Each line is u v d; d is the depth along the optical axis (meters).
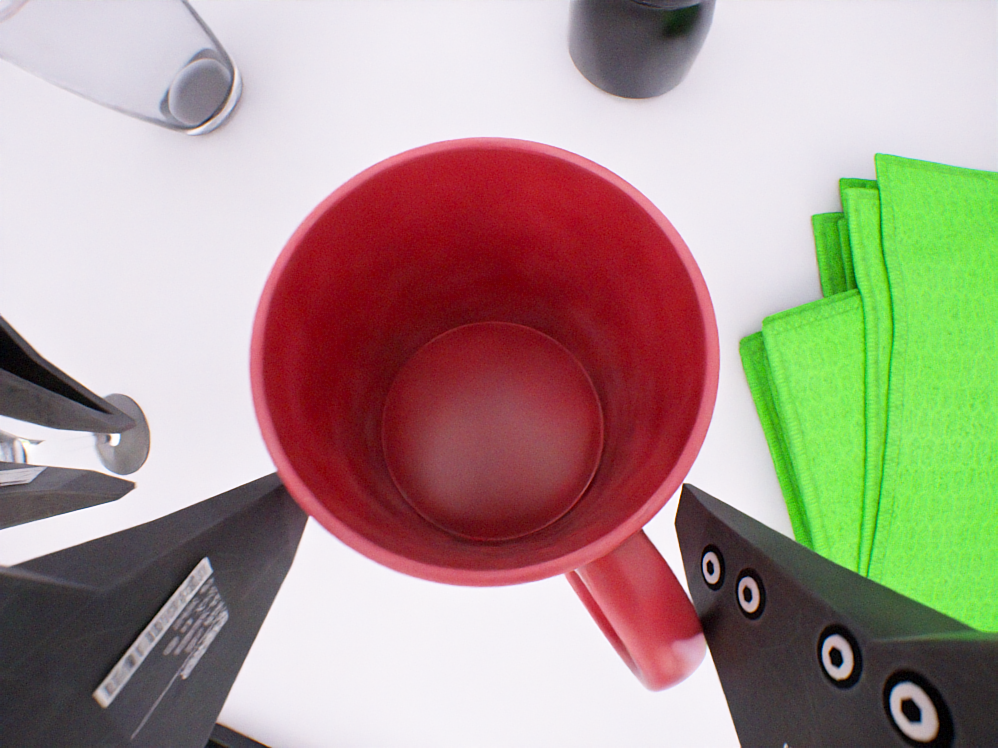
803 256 0.255
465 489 0.170
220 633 0.073
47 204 0.300
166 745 0.060
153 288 0.292
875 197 0.220
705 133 0.258
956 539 0.208
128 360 0.295
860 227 0.221
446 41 0.269
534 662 0.277
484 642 0.280
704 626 0.087
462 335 0.185
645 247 0.099
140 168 0.291
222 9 0.282
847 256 0.235
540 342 0.184
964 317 0.206
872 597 0.057
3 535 0.315
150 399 0.295
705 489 0.265
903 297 0.211
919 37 0.240
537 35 0.264
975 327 0.204
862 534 0.219
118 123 0.292
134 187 0.291
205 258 0.288
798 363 0.224
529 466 0.171
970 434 0.205
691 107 0.258
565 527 0.126
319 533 0.287
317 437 0.106
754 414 0.261
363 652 0.287
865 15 0.243
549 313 0.166
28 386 0.096
